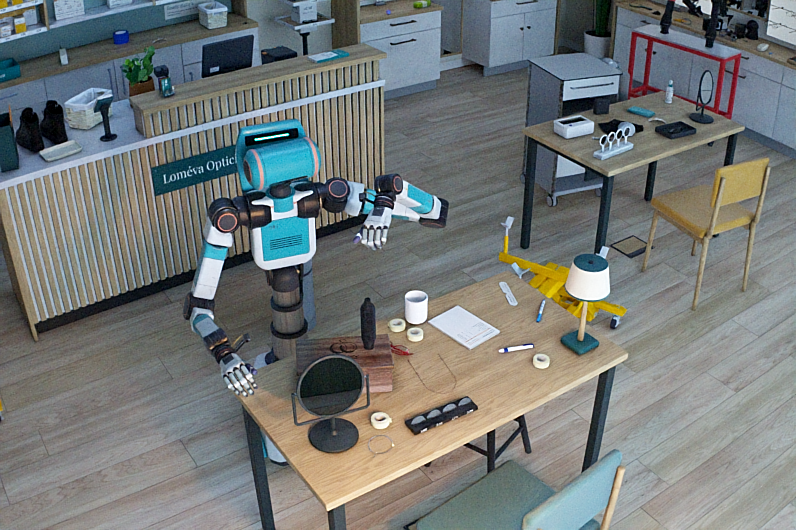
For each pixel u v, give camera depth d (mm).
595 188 5467
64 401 3733
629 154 4240
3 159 3707
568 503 2222
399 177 2651
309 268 4061
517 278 3245
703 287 4544
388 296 4483
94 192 3970
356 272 4684
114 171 4009
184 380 3884
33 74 5065
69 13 5268
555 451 3489
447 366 2792
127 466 3392
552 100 5016
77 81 5268
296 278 3027
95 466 3383
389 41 6635
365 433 2519
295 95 4400
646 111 4716
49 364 3965
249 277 4643
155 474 3359
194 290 2830
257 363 3652
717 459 3411
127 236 4191
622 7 6959
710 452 3449
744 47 6035
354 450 2457
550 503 2180
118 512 3170
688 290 4520
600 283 2680
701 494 3244
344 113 4658
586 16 7920
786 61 5783
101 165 3930
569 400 3765
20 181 3702
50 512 3145
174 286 4560
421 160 5927
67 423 3605
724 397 3753
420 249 4892
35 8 5234
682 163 5934
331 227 5021
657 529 3100
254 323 4276
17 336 4157
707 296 4468
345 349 2693
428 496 3282
